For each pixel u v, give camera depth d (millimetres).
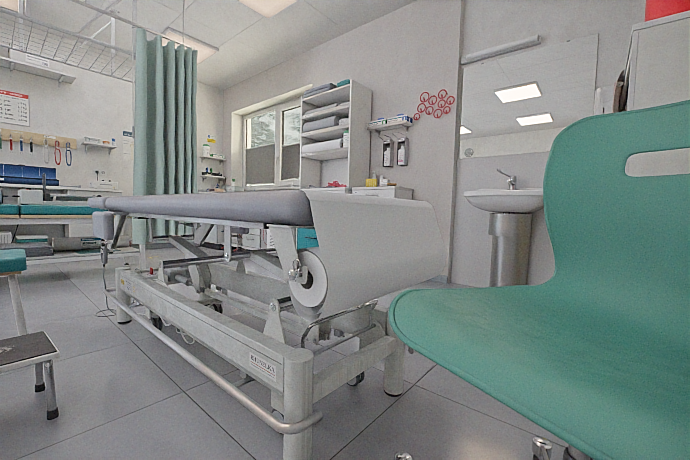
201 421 925
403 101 3094
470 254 2795
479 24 2669
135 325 1653
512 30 2505
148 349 1380
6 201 3444
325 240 605
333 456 809
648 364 382
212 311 1039
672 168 930
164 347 1406
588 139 624
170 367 1232
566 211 630
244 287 1679
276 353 752
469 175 2773
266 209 646
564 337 470
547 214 650
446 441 872
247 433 882
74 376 1138
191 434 869
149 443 829
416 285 2767
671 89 923
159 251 4388
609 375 320
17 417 903
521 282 2440
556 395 287
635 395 270
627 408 253
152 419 925
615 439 238
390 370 1073
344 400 1053
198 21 3366
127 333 1545
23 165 3442
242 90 4965
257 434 879
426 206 1010
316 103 3599
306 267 584
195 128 3006
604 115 616
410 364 1317
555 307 584
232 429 896
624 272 553
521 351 367
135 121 2682
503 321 499
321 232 603
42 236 3493
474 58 2655
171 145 2857
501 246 2471
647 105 960
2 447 787
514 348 375
